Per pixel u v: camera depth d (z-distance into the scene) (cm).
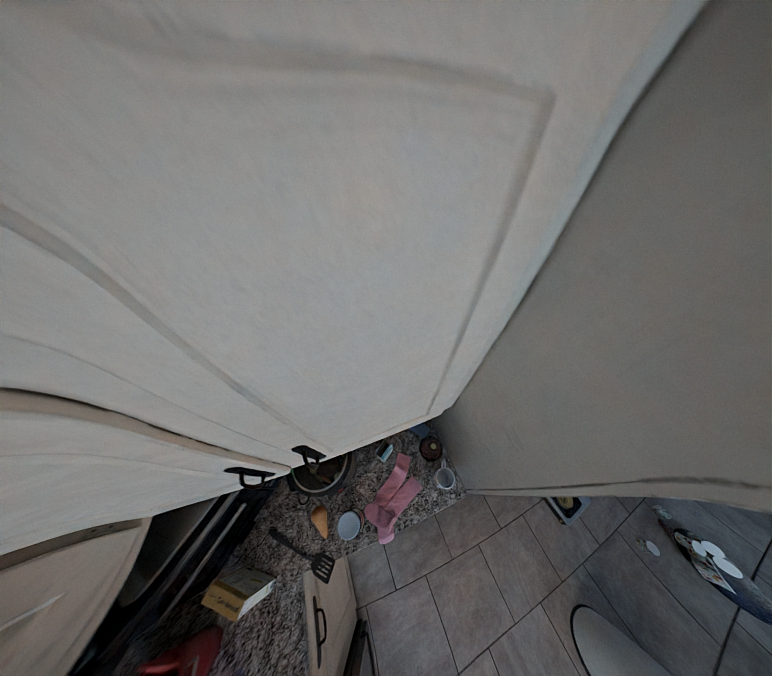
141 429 18.8
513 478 44.7
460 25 6.8
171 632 48.6
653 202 14.1
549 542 117.2
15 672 27.9
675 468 16.4
